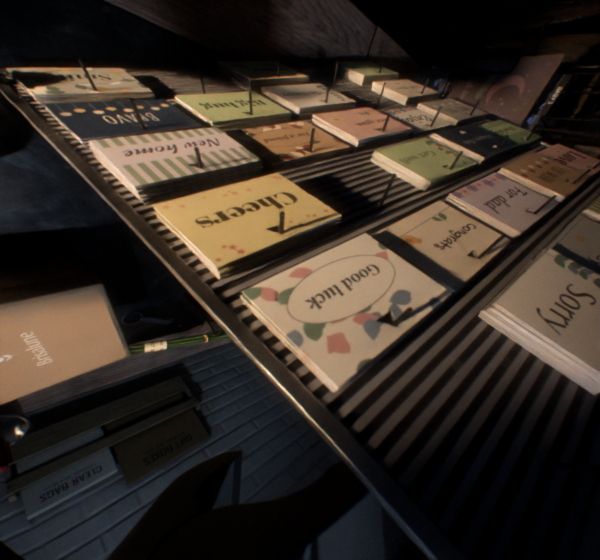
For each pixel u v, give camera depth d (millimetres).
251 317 128
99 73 253
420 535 87
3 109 254
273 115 257
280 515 122
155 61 301
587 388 130
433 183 224
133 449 985
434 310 148
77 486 858
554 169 275
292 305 121
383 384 118
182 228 138
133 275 412
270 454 1098
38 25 242
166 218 141
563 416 121
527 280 155
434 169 236
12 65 245
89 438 975
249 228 146
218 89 299
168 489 143
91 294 282
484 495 98
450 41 660
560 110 776
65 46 258
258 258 143
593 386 128
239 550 105
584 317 143
